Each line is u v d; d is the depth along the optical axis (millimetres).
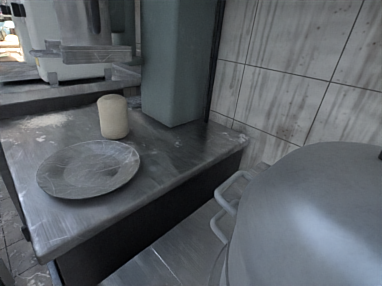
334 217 141
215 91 772
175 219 550
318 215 147
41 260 290
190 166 501
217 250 375
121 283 313
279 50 568
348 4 440
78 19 406
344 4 444
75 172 436
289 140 619
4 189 1365
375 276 112
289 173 195
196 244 382
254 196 221
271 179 211
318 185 167
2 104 661
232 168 693
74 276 364
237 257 209
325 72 505
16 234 1093
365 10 423
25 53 911
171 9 520
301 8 503
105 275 428
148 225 468
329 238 134
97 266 398
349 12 442
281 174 202
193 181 536
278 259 154
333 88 502
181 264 347
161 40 581
